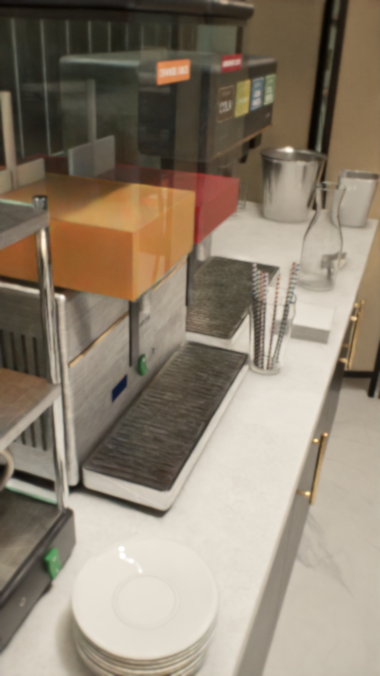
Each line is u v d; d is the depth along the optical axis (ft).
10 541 2.123
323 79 6.988
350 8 6.611
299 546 6.340
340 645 5.324
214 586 2.036
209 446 3.058
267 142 7.740
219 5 2.349
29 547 2.103
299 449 3.066
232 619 2.172
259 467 2.929
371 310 8.319
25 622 2.123
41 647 2.040
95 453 2.717
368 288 8.168
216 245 5.785
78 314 2.366
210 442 3.088
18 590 1.990
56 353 1.963
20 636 2.073
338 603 5.721
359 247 5.915
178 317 3.541
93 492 2.727
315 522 6.658
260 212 6.854
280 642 5.331
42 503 2.296
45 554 2.129
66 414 2.484
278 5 7.024
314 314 4.237
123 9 1.755
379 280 8.112
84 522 2.562
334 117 7.151
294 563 6.135
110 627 1.903
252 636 3.246
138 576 2.110
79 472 2.660
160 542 2.202
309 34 6.904
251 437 3.139
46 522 2.211
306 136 7.362
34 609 2.172
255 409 3.367
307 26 6.887
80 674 1.961
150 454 2.886
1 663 1.981
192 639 1.855
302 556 6.221
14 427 1.801
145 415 2.993
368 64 6.876
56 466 2.169
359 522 6.682
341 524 6.645
